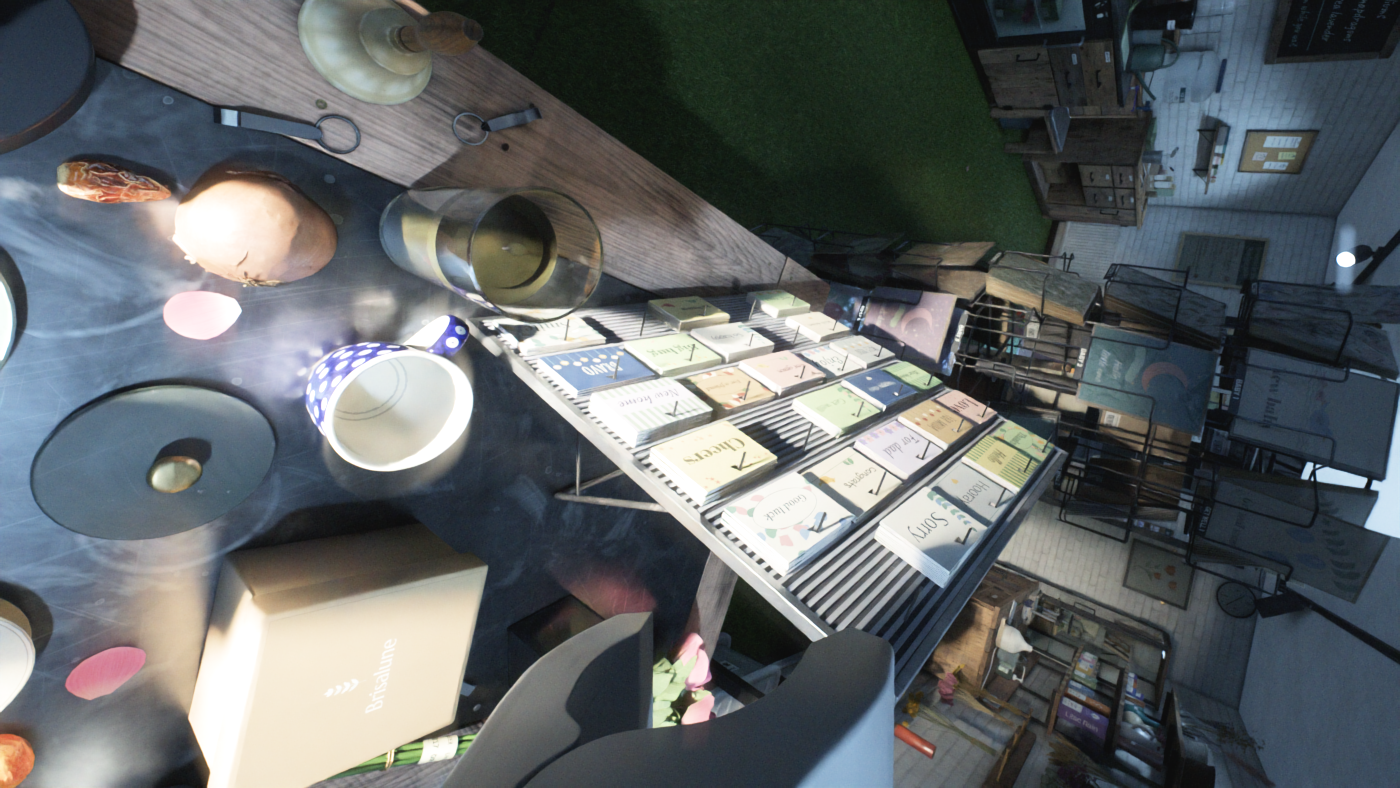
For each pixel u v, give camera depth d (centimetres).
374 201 45.5
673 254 71.9
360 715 41.5
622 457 41.8
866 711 14.0
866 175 275.8
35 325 33.3
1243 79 375.5
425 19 36.0
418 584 43.1
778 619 289.2
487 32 129.6
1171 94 363.1
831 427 54.2
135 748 40.1
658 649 83.8
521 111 52.7
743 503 39.4
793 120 222.9
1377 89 351.4
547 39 140.8
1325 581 72.4
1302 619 332.0
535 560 63.9
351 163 43.9
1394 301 75.5
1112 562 501.8
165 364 37.8
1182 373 82.2
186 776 42.7
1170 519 89.1
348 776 52.0
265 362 41.9
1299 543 72.4
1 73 26.9
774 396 57.7
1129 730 294.9
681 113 177.8
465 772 11.7
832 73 238.7
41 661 35.8
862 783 13.7
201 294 38.4
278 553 43.3
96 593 37.2
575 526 67.5
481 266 42.1
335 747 40.5
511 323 53.1
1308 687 296.0
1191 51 366.5
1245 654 443.8
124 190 33.7
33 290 33.0
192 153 37.0
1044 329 125.9
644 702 19.0
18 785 36.0
